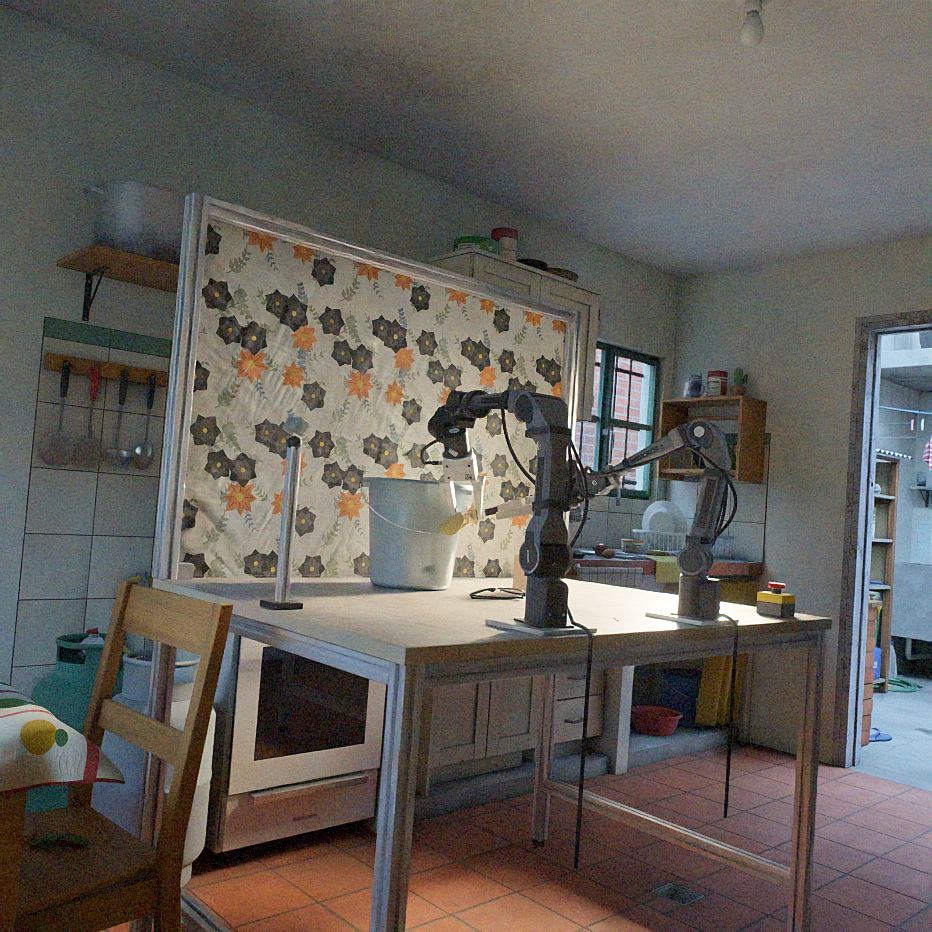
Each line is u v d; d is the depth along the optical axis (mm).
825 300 4292
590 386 3948
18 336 2617
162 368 2909
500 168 3540
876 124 2923
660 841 2952
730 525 4560
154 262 2587
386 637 1386
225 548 2122
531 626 1570
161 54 2804
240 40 2680
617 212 3953
